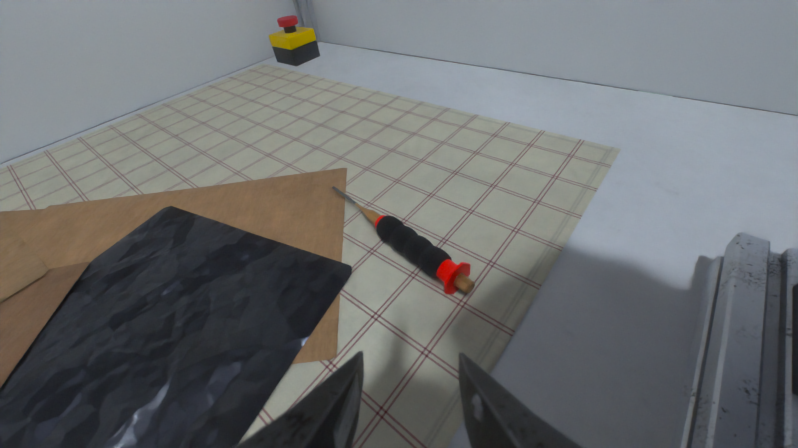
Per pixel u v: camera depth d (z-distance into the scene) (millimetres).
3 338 256
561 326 224
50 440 201
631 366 201
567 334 220
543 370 205
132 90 580
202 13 617
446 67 592
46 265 316
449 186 344
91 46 520
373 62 651
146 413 208
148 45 574
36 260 319
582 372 202
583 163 349
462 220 306
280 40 662
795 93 366
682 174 322
